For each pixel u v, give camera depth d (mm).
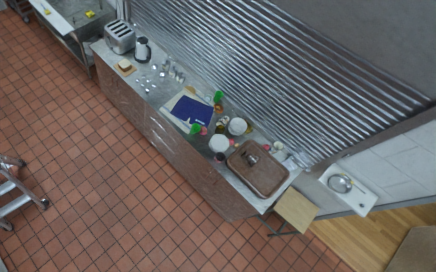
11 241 2463
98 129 3075
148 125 2594
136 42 2255
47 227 2537
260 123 2052
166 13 2143
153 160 2925
